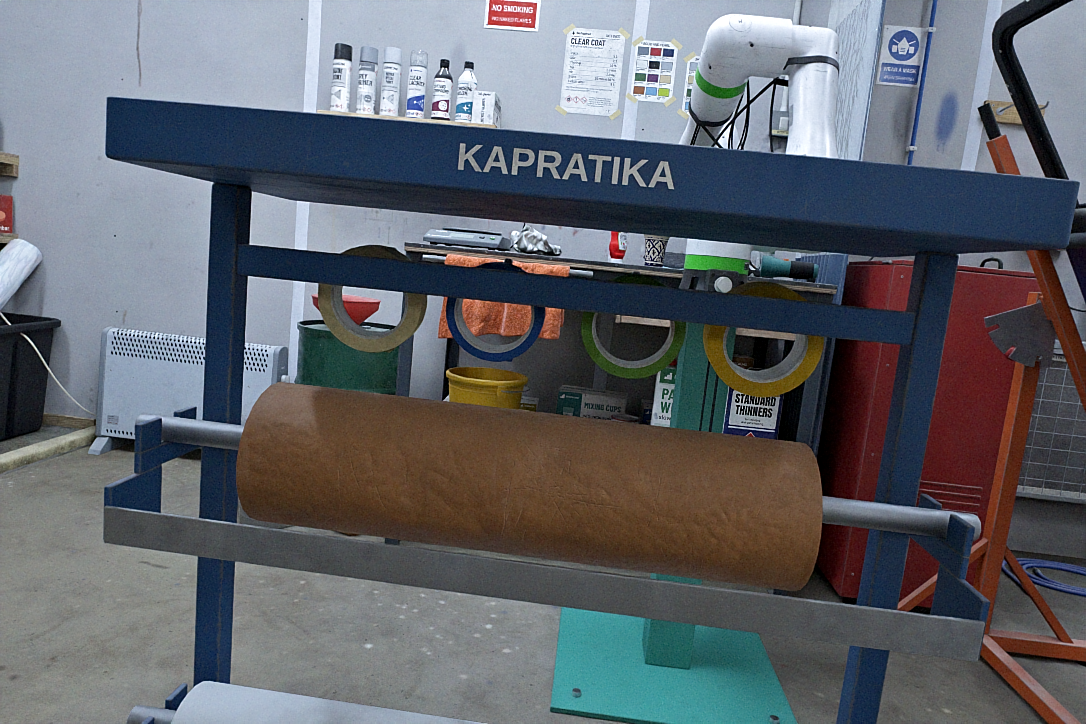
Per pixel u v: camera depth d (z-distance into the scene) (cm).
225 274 66.5
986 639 174.0
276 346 260.4
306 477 53.9
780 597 49.9
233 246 66.1
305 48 258.3
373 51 242.1
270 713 61.7
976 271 183.1
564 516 52.5
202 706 61.8
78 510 209.3
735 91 160.9
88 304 277.7
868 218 47.0
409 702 135.9
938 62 240.3
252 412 55.5
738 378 69.2
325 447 54.0
